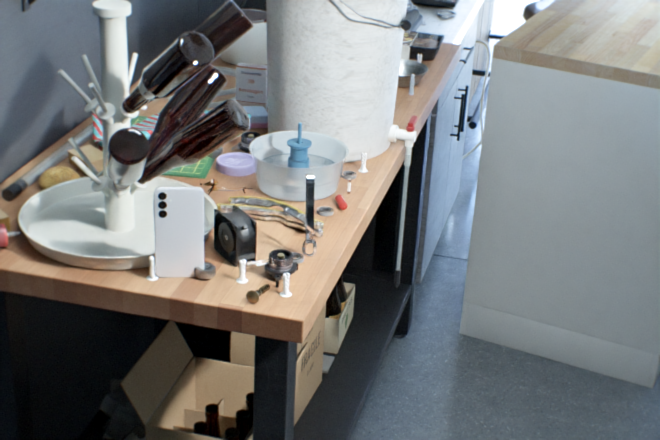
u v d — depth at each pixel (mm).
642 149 3007
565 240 3209
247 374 2490
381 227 3489
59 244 1960
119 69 1883
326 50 2238
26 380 2175
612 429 3083
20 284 1889
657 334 3197
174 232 1850
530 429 3063
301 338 1801
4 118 2182
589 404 3183
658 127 2965
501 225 3280
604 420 3118
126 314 2953
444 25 3458
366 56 2259
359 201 2194
